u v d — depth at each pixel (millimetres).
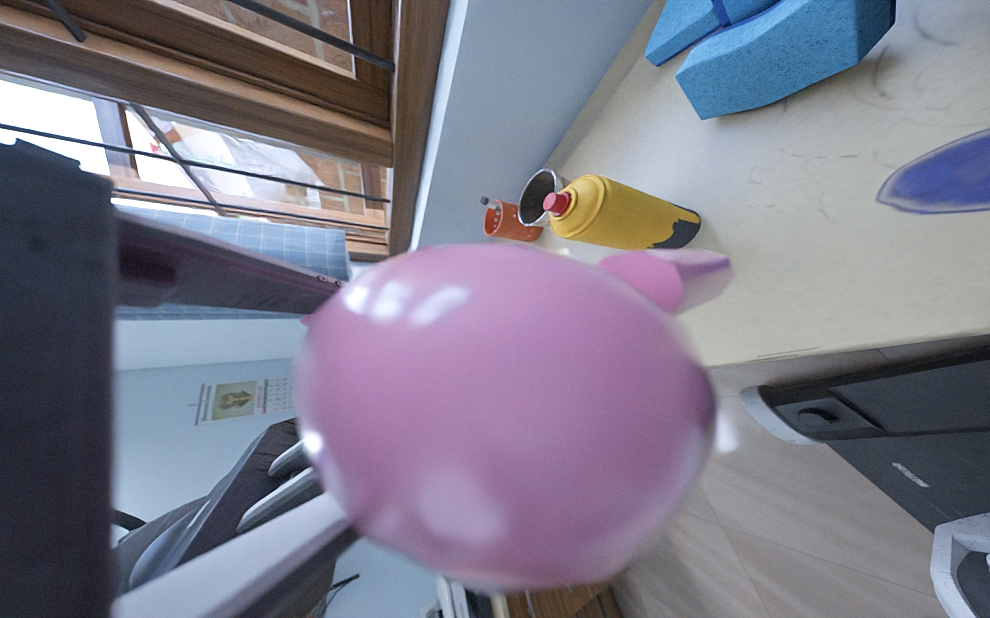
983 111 135
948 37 141
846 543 622
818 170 185
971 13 135
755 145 212
